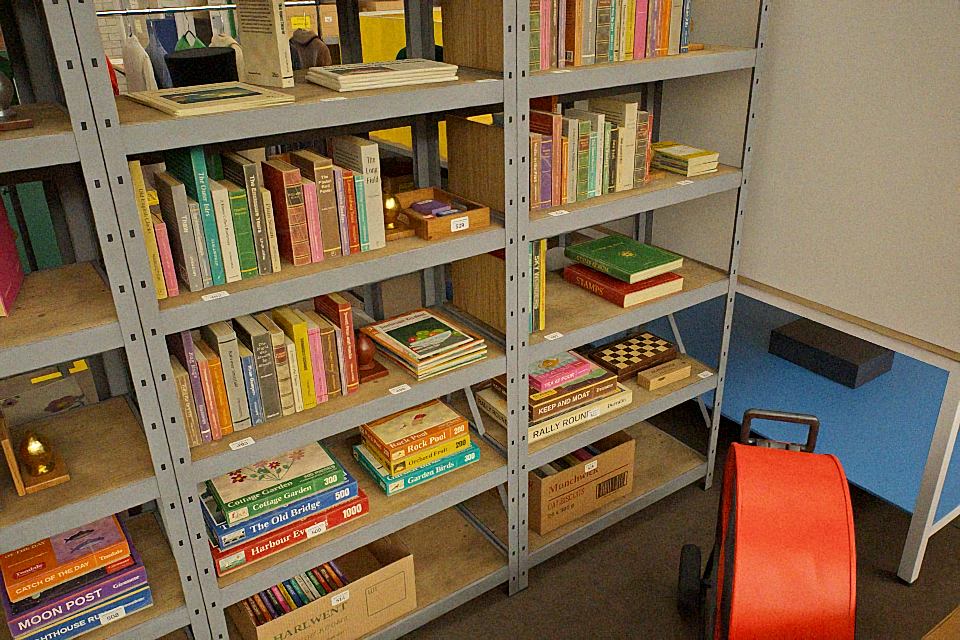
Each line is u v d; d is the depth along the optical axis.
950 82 1.935
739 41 2.400
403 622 2.189
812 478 1.721
